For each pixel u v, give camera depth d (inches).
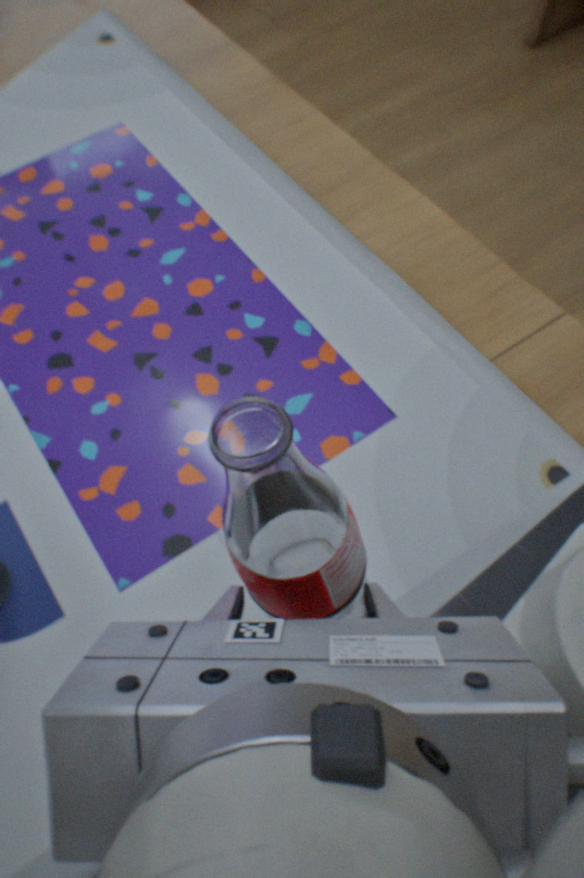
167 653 6.83
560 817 5.67
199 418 20.98
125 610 18.06
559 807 5.66
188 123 28.66
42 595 18.42
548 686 5.89
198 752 4.32
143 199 26.34
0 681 17.32
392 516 18.94
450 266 23.60
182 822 3.61
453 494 19.14
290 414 20.83
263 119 28.54
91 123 29.13
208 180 26.69
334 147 27.30
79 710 5.78
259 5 77.20
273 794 3.61
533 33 68.26
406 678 6.13
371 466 19.78
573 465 19.35
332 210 25.42
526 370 21.17
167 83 30.25
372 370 21.50
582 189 58.49
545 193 58.54
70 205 26.45
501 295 22.78
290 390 21.29
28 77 31.20
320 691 4.80
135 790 4.67
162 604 18.08
